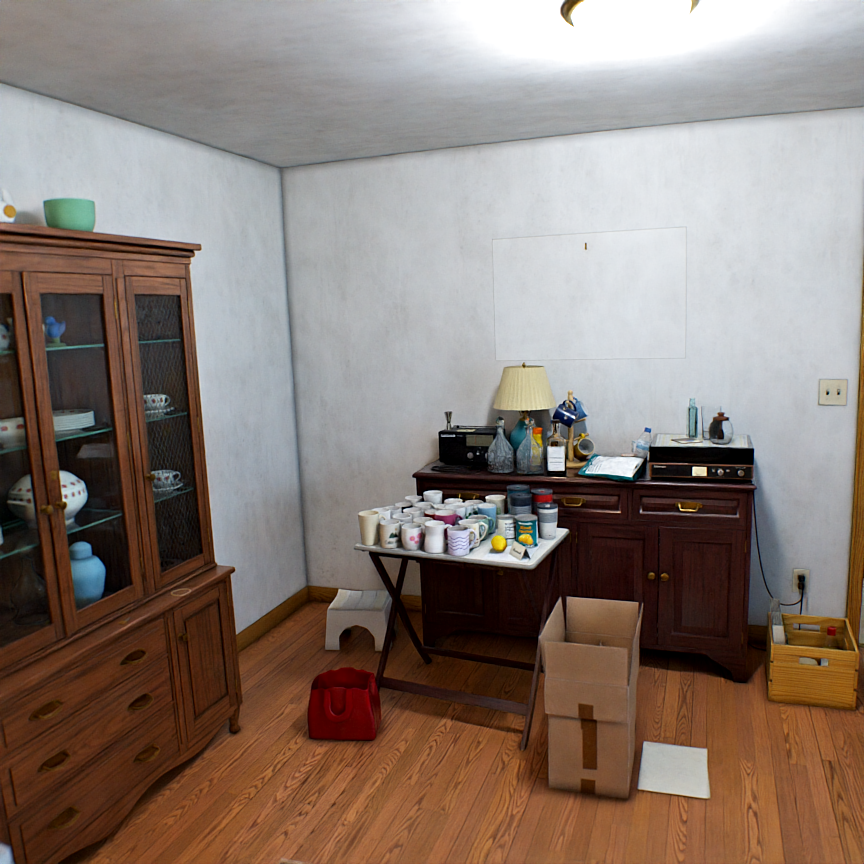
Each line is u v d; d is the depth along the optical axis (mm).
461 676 3405
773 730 2842
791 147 3218
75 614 2268
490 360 3823
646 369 3576
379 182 3866
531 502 3115
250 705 3205
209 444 3506
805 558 3471
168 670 2578
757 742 2768
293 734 2965
